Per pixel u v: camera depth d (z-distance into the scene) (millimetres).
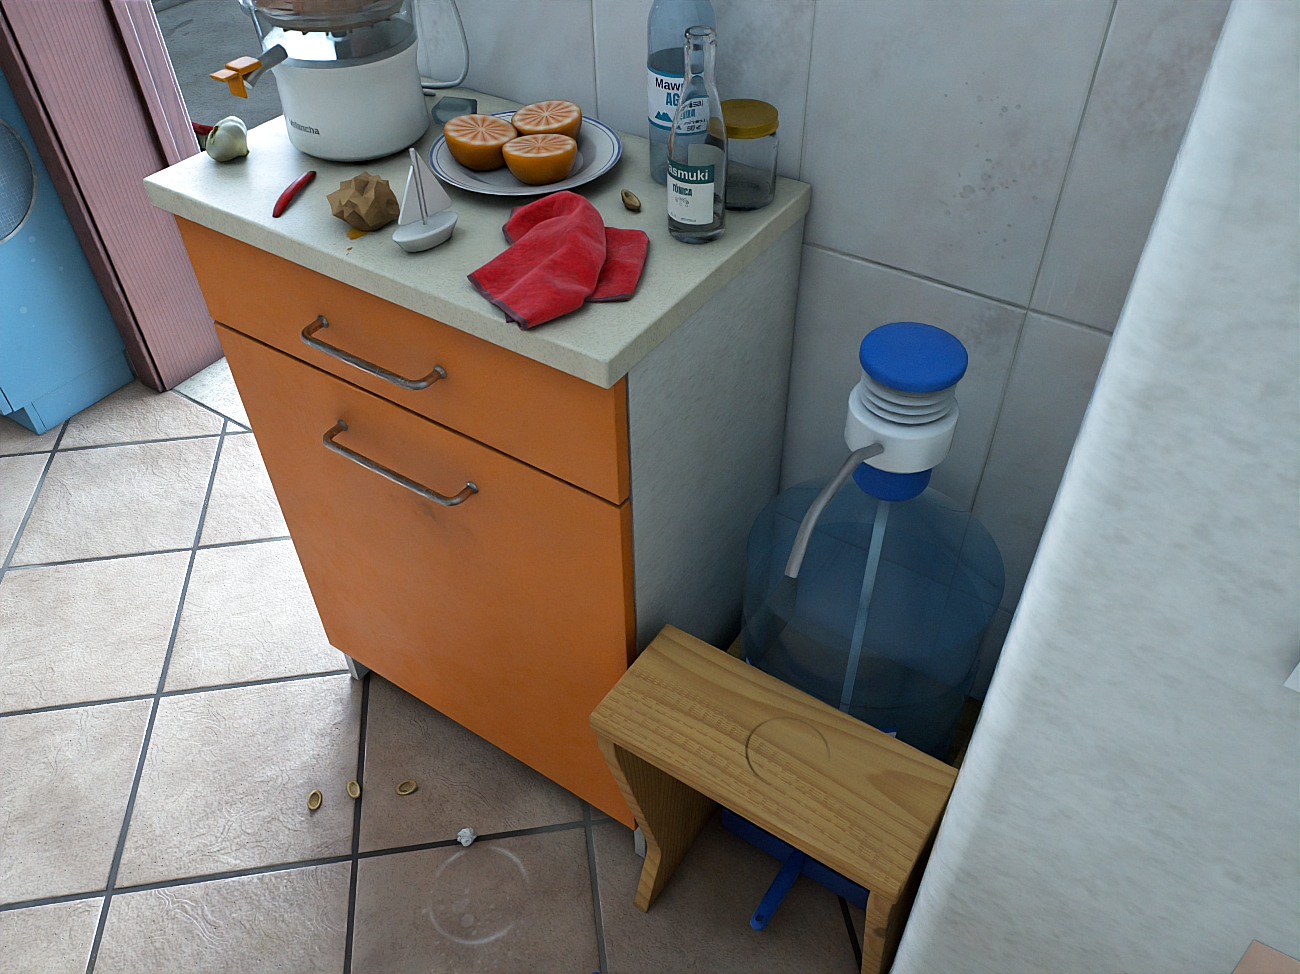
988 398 1078
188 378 2286
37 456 2101
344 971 1346
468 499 1107
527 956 1355
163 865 1455
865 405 940
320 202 1026
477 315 885
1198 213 216
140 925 1393
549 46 1132
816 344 1164
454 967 1346
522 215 964
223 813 1512
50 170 1926
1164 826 326
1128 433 254
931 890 430
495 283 903
